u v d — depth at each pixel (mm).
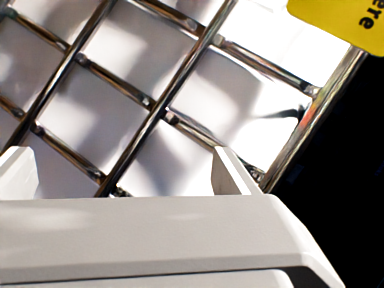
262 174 498
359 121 9622
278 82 563
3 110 654
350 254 5473
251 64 533
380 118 9492
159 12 585
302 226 94
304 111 601
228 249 71
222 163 137
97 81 614
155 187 573
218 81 560
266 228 78
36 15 669
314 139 3546
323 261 80
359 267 4830
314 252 78
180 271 67
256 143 567
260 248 72
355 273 4829
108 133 594
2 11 656
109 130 594
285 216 83
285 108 572
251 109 553
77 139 606
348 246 5793
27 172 132
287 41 551
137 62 601
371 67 9715
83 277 64
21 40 669
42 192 607
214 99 558
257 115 556
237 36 564
